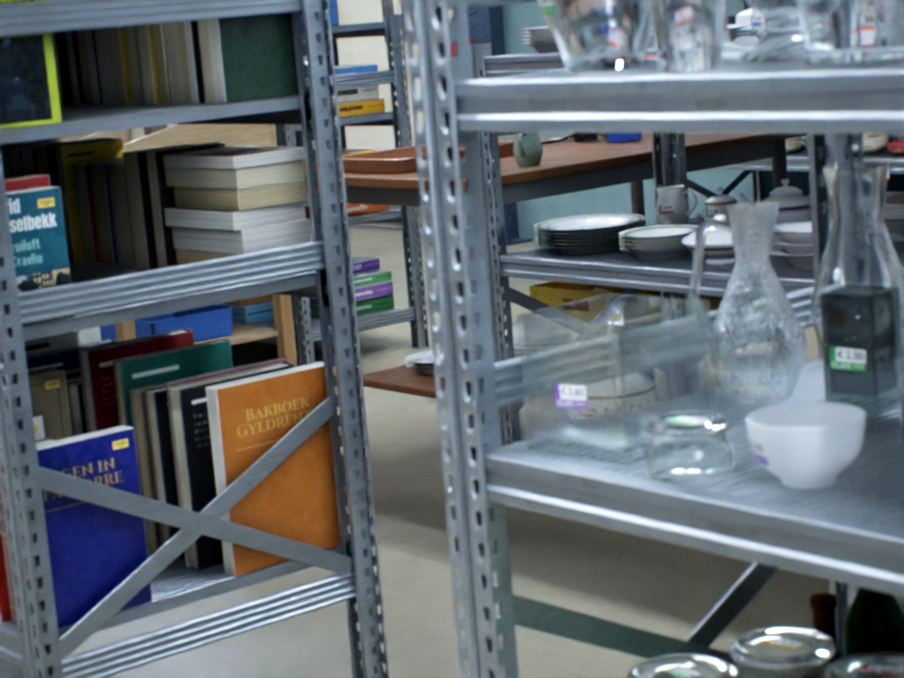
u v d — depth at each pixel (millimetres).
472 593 1963
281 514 3080
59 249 2795
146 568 2903
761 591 3742
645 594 3779
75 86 3348
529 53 4369
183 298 2932
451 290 1905
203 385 3059
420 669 3460
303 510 3107
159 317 6446
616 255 4290
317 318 6562
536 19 8856
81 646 3740
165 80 3094
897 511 1612
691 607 3680
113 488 2847
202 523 2951
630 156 4799
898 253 3997
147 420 3126
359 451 3114
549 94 1752
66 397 3133
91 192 3397
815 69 1568
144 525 3228
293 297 6283
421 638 3626
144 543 2925
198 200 3105
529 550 4135
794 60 1740
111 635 3792
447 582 3957
